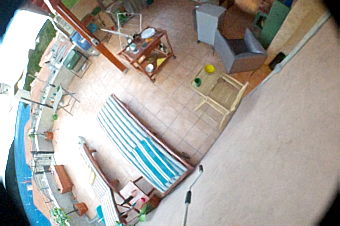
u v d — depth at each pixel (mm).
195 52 2176
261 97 864
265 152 382
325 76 131
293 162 184
